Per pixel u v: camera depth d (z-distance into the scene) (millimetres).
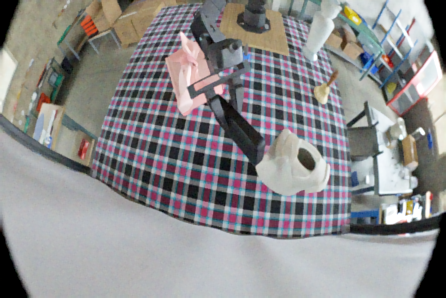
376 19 938
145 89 585
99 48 2182
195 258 186
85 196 221
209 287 122
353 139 849
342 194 416
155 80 596
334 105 534
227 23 684
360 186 1041
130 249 144
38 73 1108
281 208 425
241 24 665
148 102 562
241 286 135
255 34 650
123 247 139
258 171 453
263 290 125
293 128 506
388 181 598
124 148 504
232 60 198
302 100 542
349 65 1780
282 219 414
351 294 64
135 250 148
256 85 566
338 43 1568
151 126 527
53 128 664
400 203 393
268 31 660
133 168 479
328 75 589
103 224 160
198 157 486
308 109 529
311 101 540
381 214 438
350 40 1549
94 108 1649
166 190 455
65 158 308
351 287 77
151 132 520
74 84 1936
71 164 344
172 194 451
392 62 1168
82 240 91
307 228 396
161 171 475
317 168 260
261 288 130
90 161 1394
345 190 419
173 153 493
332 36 1526
